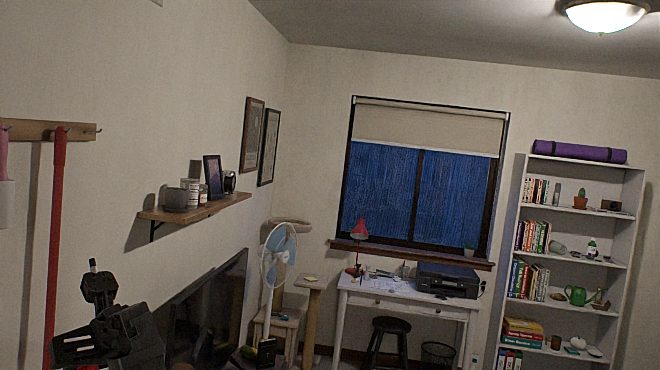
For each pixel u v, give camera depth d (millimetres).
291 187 4068
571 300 3645
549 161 3785
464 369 3530
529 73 3783
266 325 3235
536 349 3643
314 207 4058
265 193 3815
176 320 1817
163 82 1895
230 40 2583
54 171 1271
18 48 1151
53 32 1260
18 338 1276
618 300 3580
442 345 4024
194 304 1986
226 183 2499
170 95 1969
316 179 4038
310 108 3999
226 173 2504
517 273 3630
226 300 2432
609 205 3567
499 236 3904
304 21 3144
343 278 3751
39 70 1228
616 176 3737
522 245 3614
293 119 4022
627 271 3512
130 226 1783
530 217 3833
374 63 3912
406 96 3903
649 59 3065
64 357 750
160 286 2107
